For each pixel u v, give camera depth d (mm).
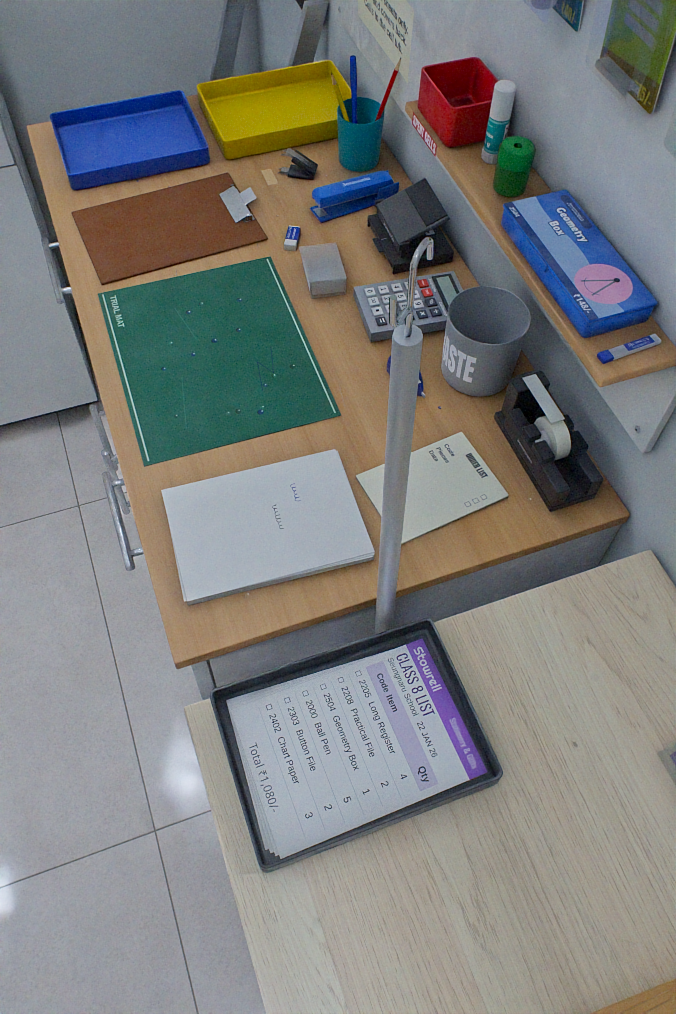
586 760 812
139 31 1820
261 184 1294
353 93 1264
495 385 1049
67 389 2049
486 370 1018
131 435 1020
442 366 1076
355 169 1310
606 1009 687
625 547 1008
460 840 769
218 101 1410
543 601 907
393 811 774
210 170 1311
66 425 2161
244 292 1159
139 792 1658
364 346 1110
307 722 819
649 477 917
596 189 838
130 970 1488
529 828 776
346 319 1137
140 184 1289
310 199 1277
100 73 1862
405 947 720
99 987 1473
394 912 735
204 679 941
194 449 1008
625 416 903
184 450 1007
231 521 938
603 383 768
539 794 794
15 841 1603
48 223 2114
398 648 864
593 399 982
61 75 1836
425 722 821
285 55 1759
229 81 1397
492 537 950
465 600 1015
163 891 1560
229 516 941
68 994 1466
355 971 710
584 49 793
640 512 954
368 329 1106
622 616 898
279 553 916
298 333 1118
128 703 1757
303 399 1054
